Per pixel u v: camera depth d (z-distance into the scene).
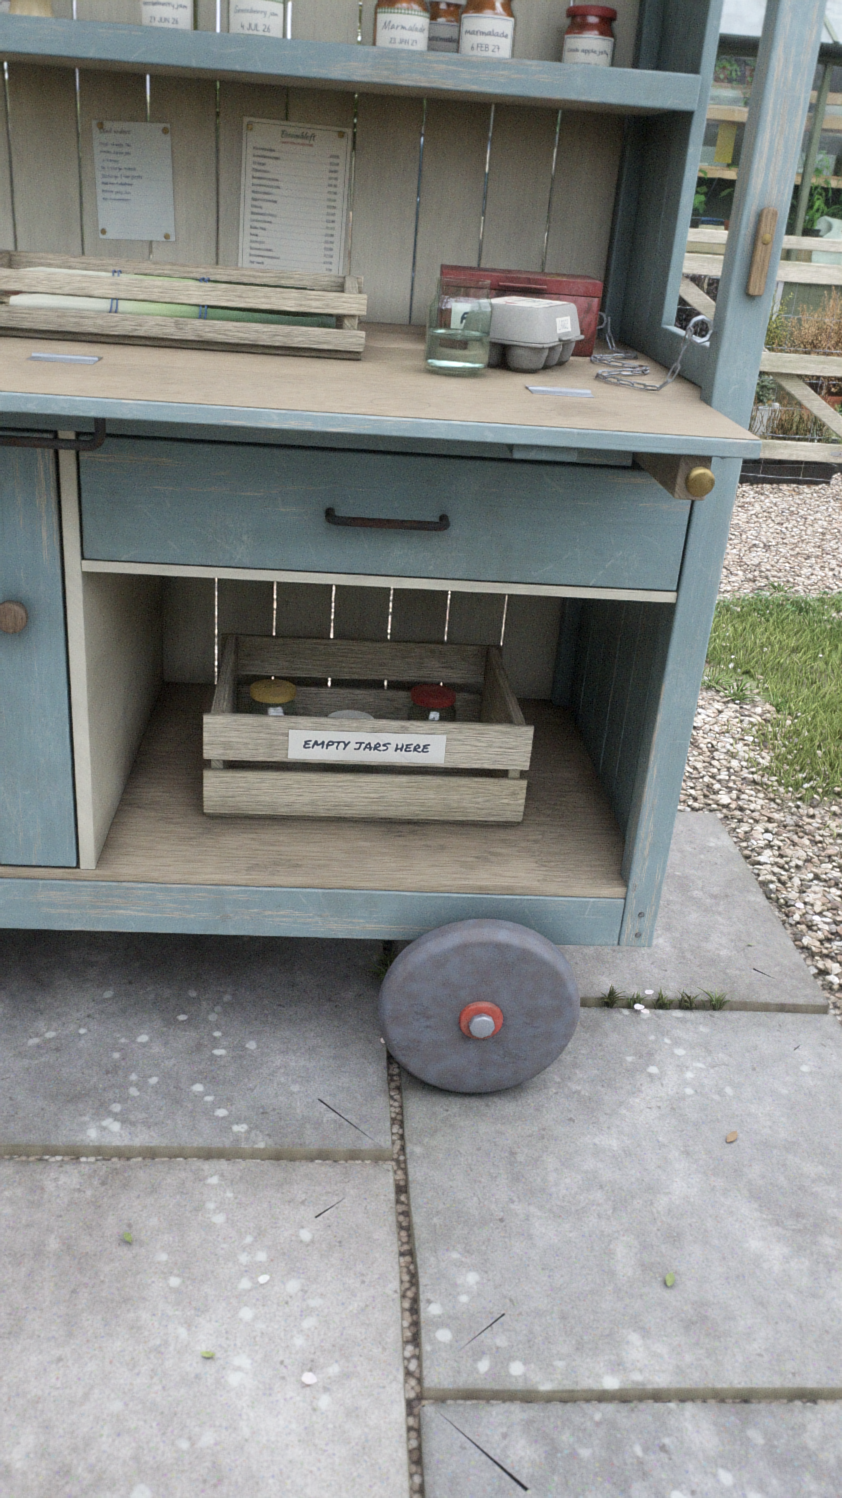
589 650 1.851
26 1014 1.597
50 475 1.225
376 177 1.666
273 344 1.323
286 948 1.777
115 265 1.549
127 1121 1.432
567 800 1.680
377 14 1.441
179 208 1.670
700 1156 1.450
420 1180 1.382
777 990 1.771
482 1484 1.061
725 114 6.382
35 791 1.374
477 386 1.233
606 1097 1.533
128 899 1.439
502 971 1.431
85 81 1.598
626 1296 1.256
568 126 1.652
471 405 1.116
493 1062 1.488
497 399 1.158
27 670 1.312
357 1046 1.587
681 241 1.480
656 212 1.567
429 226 1.696
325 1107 1.477
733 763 2.486
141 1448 1.068
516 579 1.297
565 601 1.931
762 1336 1.223
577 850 1.552
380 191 1.674
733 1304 1.256
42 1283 1.218
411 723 1.516
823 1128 1.512
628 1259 1.301
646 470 1.202
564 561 1.291
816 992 1.774
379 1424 1.105
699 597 1.316
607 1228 1.338
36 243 1.679
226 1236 1.288
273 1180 1.365
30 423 1.202
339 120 1.634
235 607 1.919
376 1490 1.049
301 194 1.669
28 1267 1.234
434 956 1.416
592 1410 1.133
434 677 1.807
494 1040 1.474
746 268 1.174
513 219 1.698
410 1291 1.260
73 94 1.605
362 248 1.704
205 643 1.942
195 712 1.861
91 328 1.306
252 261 1.702
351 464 1.235
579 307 1.501
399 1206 1.364
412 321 1.749
